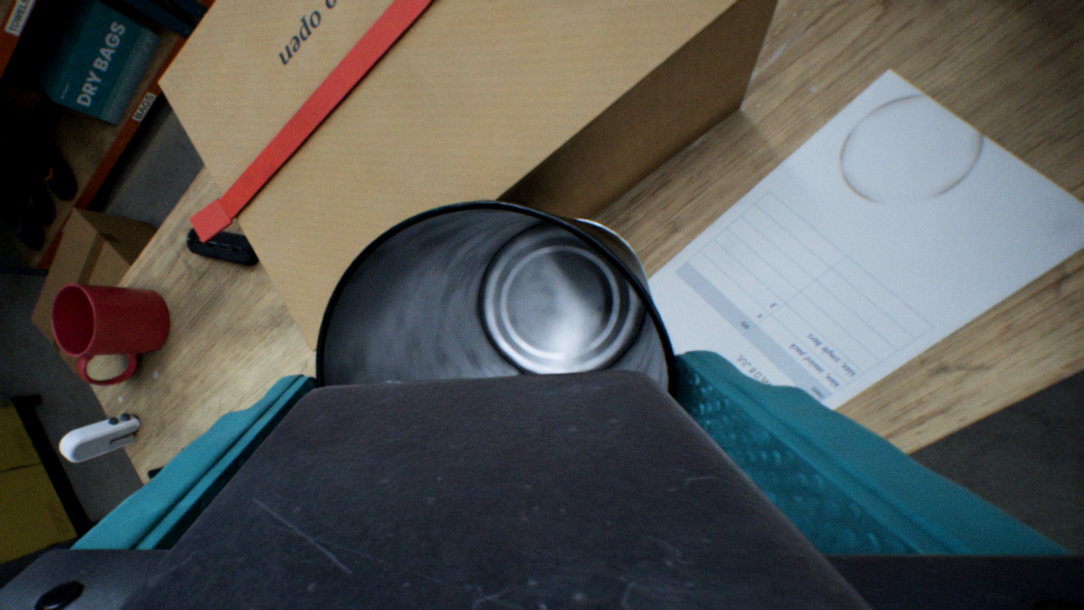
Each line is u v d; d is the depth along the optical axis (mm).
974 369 327
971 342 327
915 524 70
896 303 341
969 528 66
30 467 1950
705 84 295
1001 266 317
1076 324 306
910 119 332
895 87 334
